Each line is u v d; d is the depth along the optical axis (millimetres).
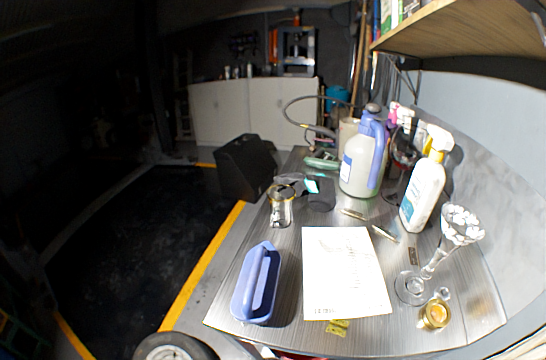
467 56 247
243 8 2111
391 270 325
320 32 2195
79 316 655
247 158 1790
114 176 2328
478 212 257
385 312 256
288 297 293
